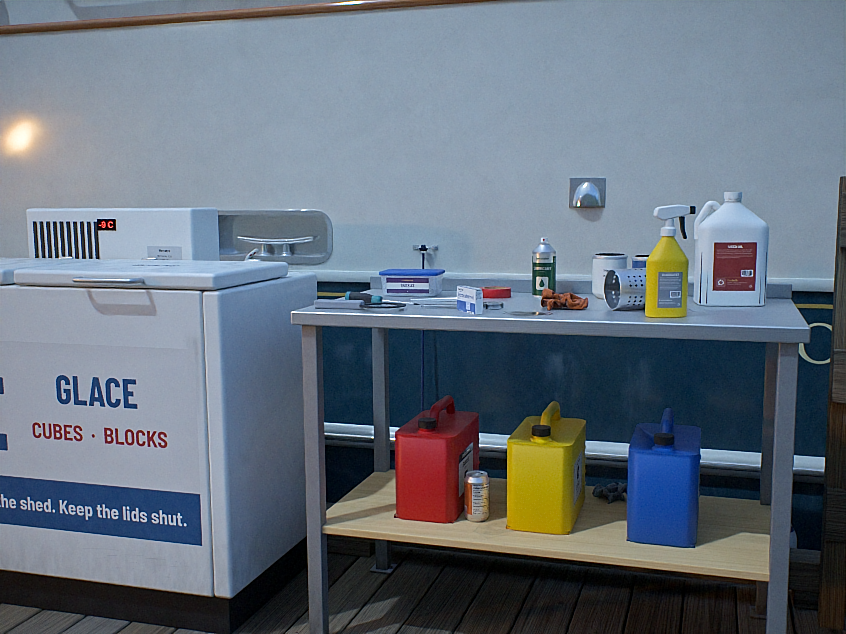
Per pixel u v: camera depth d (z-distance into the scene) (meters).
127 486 2.500
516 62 3.054
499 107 3.090
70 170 3.615
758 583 2.593
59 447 2.549
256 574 2.580
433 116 3.160
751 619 2.591
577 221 3.064
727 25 2.851
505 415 3.225
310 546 2.428
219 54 3.364
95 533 2.551
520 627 2.549
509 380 3.204
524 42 3.038
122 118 3.517
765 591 2.590
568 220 3.072
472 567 2.961
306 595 2.764
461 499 2.491
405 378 3.317
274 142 3.346
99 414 2.496
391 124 3.208
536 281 2.594
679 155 2.942
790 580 2.654
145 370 2.435
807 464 2.924
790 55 2.811
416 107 3.174
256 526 2.570
